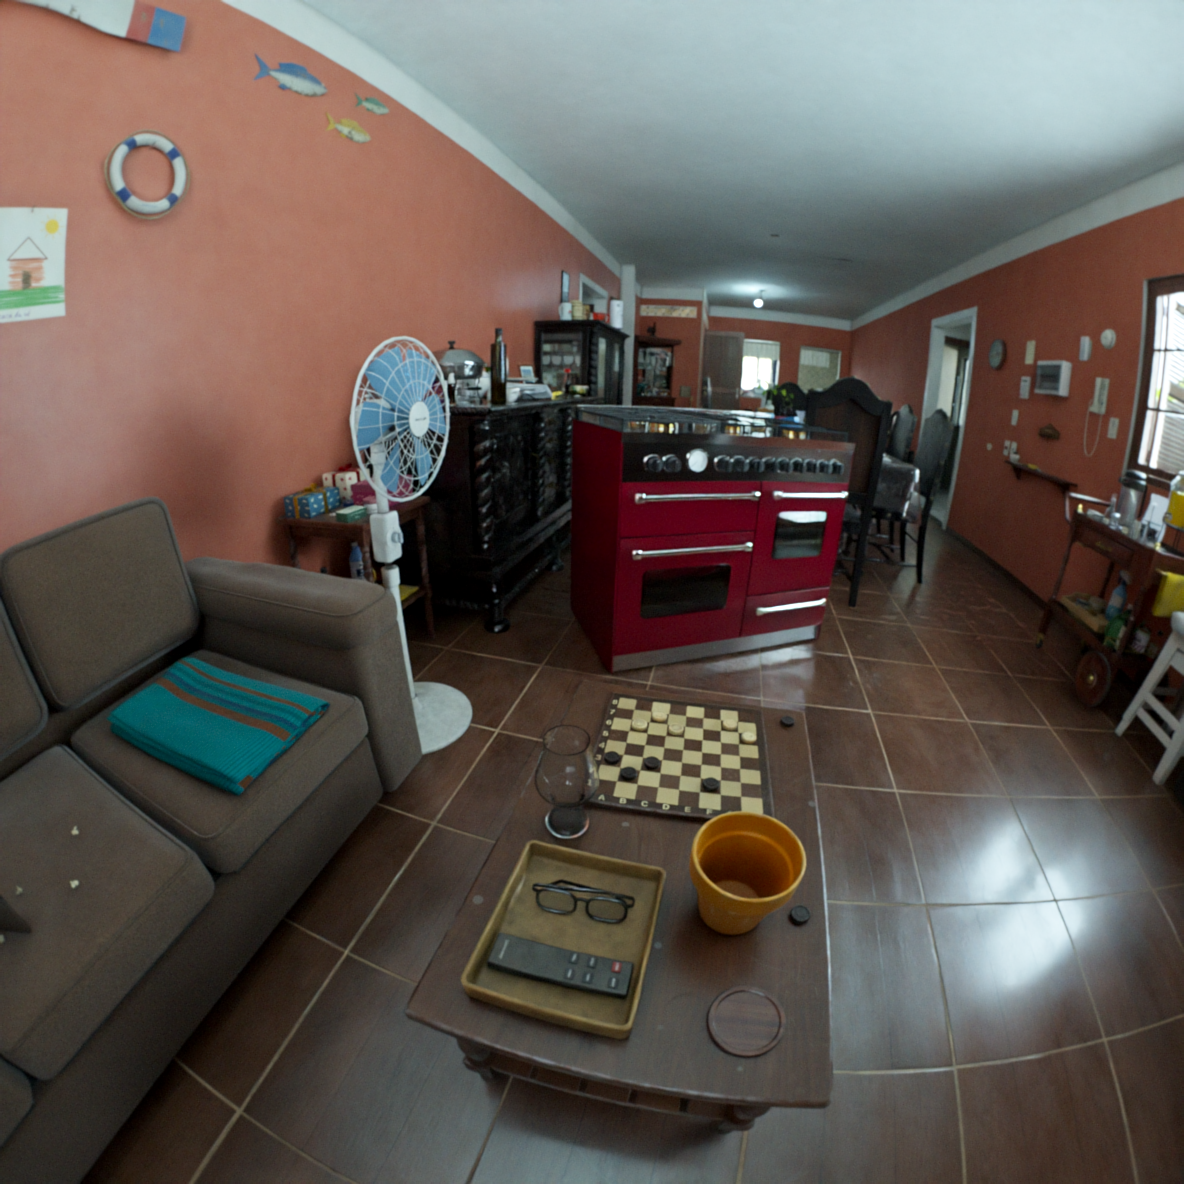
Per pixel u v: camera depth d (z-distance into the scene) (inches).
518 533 91.36
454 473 75.62
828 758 57.79
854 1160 17.39
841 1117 20.67
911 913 36.23
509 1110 22.65
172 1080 17.72
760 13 44.03
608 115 84.45
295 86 41.92
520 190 116.81
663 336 302.65
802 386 461.43
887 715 65.46
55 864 18.06
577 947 21.26
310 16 37.02
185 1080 18.20
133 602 35.35
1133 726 56.08
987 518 135.63
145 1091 14.53
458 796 51.39
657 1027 17.47
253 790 28.95
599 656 80.35
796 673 76.39
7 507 27.04
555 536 111.41
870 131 73.68
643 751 35.13
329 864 40.80
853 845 44.85
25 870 16.50
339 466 77.02
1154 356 57.31
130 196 28.72
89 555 30.84
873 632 89.71
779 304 309.41
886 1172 15.90
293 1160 15.88
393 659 45.25
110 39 16.06
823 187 110.35
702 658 80.49
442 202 86.01
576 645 83.39
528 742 60.58
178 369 44.13
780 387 167.21
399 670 46.41
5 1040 7.33
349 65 48.82
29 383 26.64
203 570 45.04
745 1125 18.32
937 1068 22.24
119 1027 14.87
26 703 24.46
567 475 114.64
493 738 60.96
